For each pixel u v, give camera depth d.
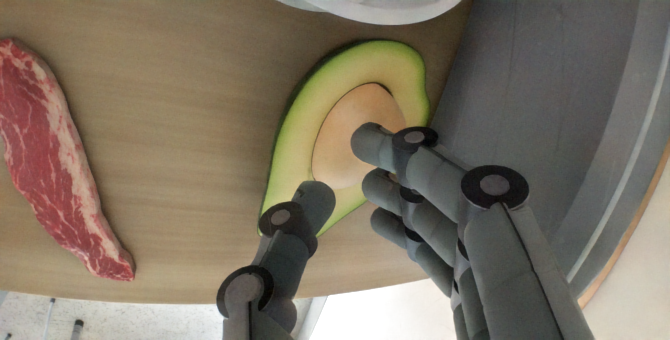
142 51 0.106
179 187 0.138
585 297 0.393
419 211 0.080
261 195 0.160
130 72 0.107
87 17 0.089
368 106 0.111
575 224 0.073
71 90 0.097
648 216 0.324
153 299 0.156
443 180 0.060
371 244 0.217
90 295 0.135
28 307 0.750
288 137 0.117
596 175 0.069
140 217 0.134
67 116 0.096
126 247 0.136
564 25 0.098
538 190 0.103
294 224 0.086
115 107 0.109
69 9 0.084
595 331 0.364
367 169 0.121
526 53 0.119
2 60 0.071
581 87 0.089
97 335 0.941
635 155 0.062
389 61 0.115
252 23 0.121
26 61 0.077
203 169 0.140
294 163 0.124
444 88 0.182
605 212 0.065
